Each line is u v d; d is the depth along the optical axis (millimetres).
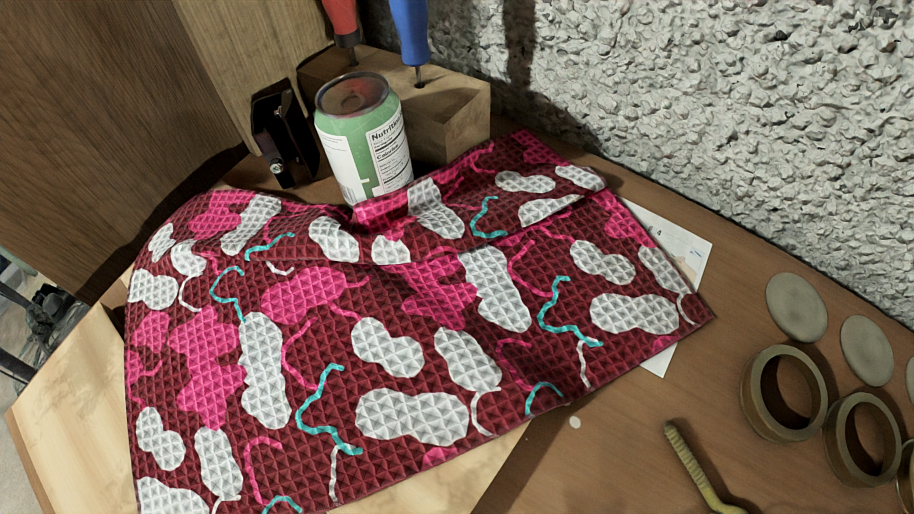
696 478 218
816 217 282
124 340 272
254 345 268
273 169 335
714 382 258
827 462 214
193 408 243
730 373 260
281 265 303
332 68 367
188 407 243
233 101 343
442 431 234
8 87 212
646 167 373
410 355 261
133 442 228
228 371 258
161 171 387
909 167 197
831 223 275
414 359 259
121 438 231
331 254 292
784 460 221
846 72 192
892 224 233
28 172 257
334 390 250
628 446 240
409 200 339
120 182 348
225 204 343
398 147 294
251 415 241
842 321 272
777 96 240
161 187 396
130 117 327
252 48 330
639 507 218
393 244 298
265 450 229
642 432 244
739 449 230
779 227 317
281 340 270
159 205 404
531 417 233
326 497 214
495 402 241
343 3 304
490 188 357
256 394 249
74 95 267
